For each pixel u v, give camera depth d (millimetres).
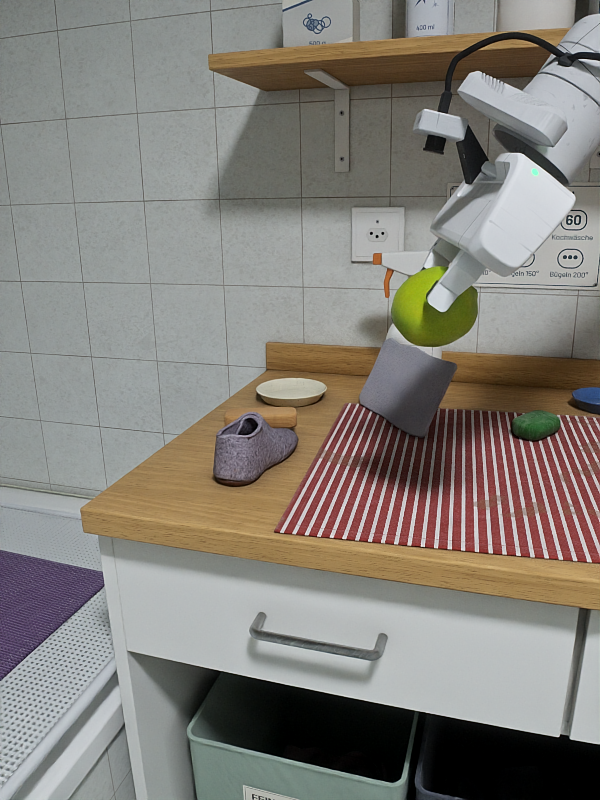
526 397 1008
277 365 1182
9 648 858
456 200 574
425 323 522
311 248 1113
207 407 1266
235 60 844
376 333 1123
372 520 639
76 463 1406
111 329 1278
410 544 593
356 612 644
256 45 1039
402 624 632
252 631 650
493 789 1063
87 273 1257
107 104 1143
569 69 462
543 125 428
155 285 1221
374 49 791
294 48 818
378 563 590
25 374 1375
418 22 829
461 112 980
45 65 1155
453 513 649
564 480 716
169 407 1292
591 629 576
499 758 1194
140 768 812
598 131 474
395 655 646
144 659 796
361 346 1138
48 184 1225
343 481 726
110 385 1318
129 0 1076
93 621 921
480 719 639
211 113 1093
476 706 636
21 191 1247
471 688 631
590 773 1145
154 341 1258
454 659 627
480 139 984
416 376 882
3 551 1097
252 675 709
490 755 1198
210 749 855
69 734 788
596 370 1021
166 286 1215
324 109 1038
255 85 992
